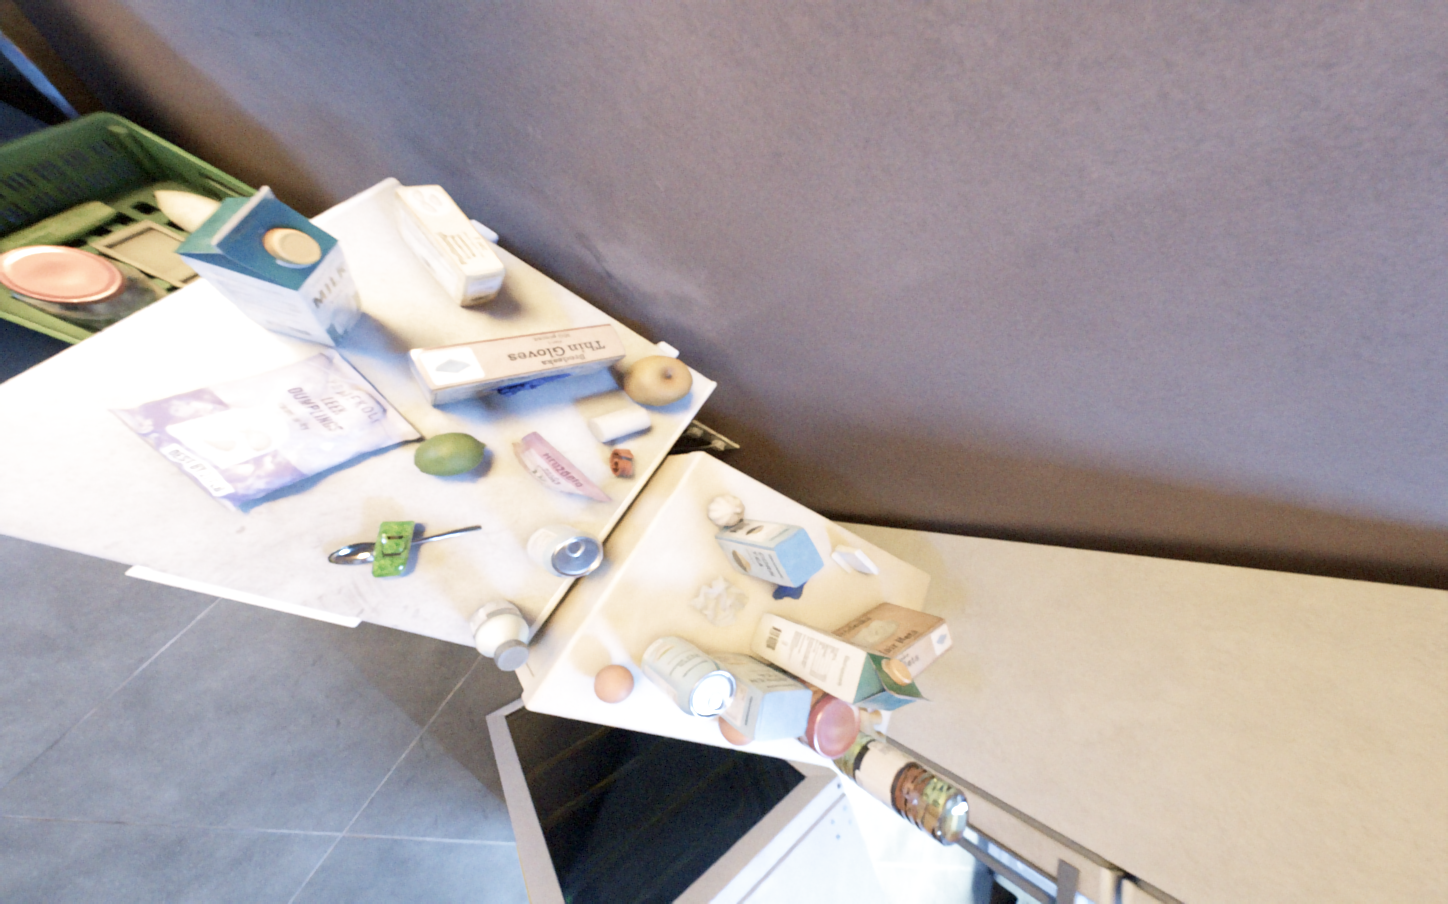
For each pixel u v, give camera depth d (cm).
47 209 69.8
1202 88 26.9
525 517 56.7
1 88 82.3
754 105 37.1
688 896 62.9
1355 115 25.7
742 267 55.9
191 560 40.7
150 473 40.2
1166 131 29.3
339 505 47.0
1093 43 26.7
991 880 222.8
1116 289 40.8
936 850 205.1
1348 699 59.4
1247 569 74.7
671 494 60.4
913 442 83.5
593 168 49.6
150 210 82.5
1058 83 29.0
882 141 36.1
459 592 51.5
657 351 71.6
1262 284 35.9
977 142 33.8
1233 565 83.5
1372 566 67.4
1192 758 64.7
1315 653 63.9
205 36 52.0
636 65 37.5
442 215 47.4
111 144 69.5
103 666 87.3
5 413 36.5
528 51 39.7
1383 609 62.6
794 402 85.8
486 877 114.1
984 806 76.0
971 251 42.4
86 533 37.7
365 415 46.9
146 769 88.0
